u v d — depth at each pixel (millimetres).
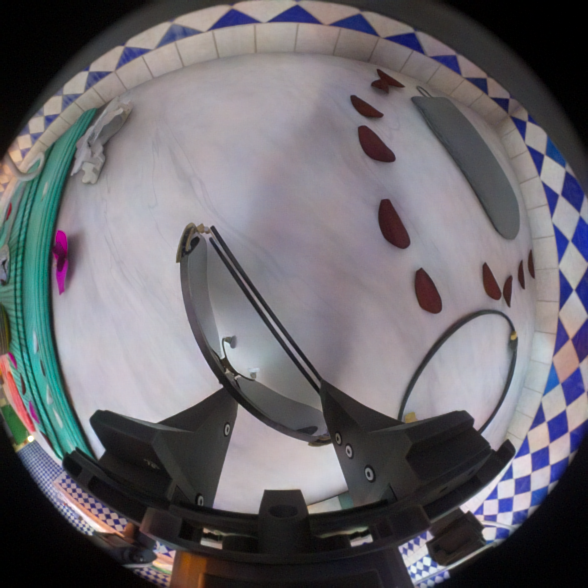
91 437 128
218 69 139
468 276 161
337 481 152
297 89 147
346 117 150
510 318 169
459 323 157
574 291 88
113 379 135
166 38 68
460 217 160
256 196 145
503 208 157
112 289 136
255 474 146
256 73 143
